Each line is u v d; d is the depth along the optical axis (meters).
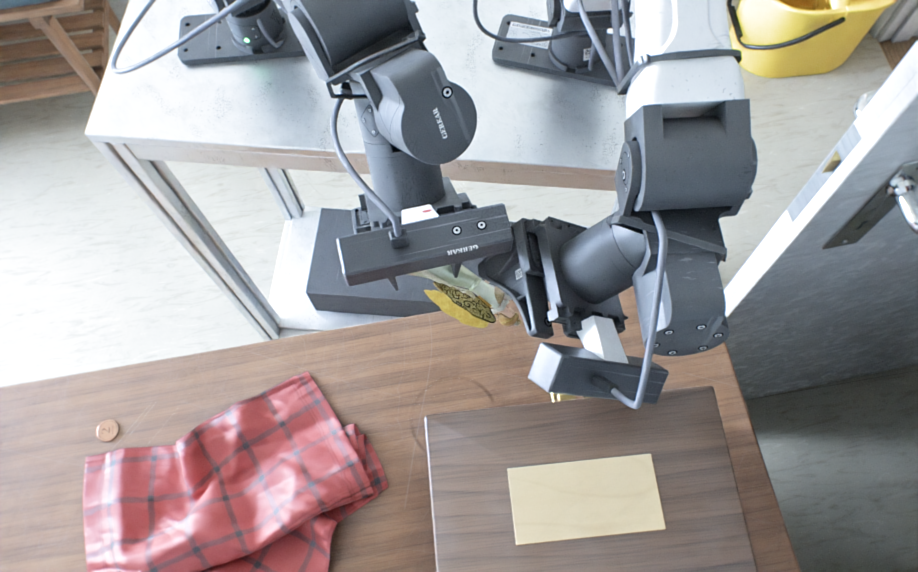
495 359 0.801
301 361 0.806
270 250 1.815
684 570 0.593
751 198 1.836
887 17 1.942
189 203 1.104
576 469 0.624
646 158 0.466
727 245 1.790
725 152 0.465
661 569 0.593
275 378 0.799
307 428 0.775
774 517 0.733
